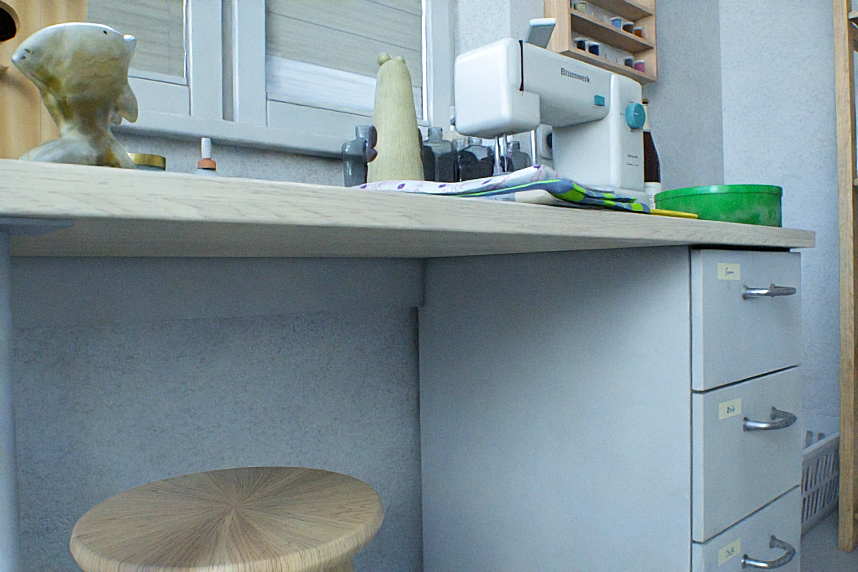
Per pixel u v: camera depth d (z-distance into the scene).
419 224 0.514
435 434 1.251
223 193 0.409
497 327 1.128
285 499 0.688
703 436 0.867
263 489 0.722
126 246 0.655
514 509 1.110
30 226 0.360
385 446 1.271
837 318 1.970
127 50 0.432
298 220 0.444
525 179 0.638
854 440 1.583
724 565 0.912
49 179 0.344
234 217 0.414
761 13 2.106
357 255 1.057
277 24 1.321
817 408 2.016
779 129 2.079
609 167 1.115
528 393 1.082
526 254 1.078
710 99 2.157
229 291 1.006
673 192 1.027
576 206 0.650
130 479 0.960
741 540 0.947
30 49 0.373
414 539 1.319
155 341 0.986
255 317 1.094
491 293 1.137
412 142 0.945
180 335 1.011
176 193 0.390
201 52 1.189
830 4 1.954
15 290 0.816
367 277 1.176
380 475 1.263
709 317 0.876
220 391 1.053
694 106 2.083
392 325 1.283
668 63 1.978
